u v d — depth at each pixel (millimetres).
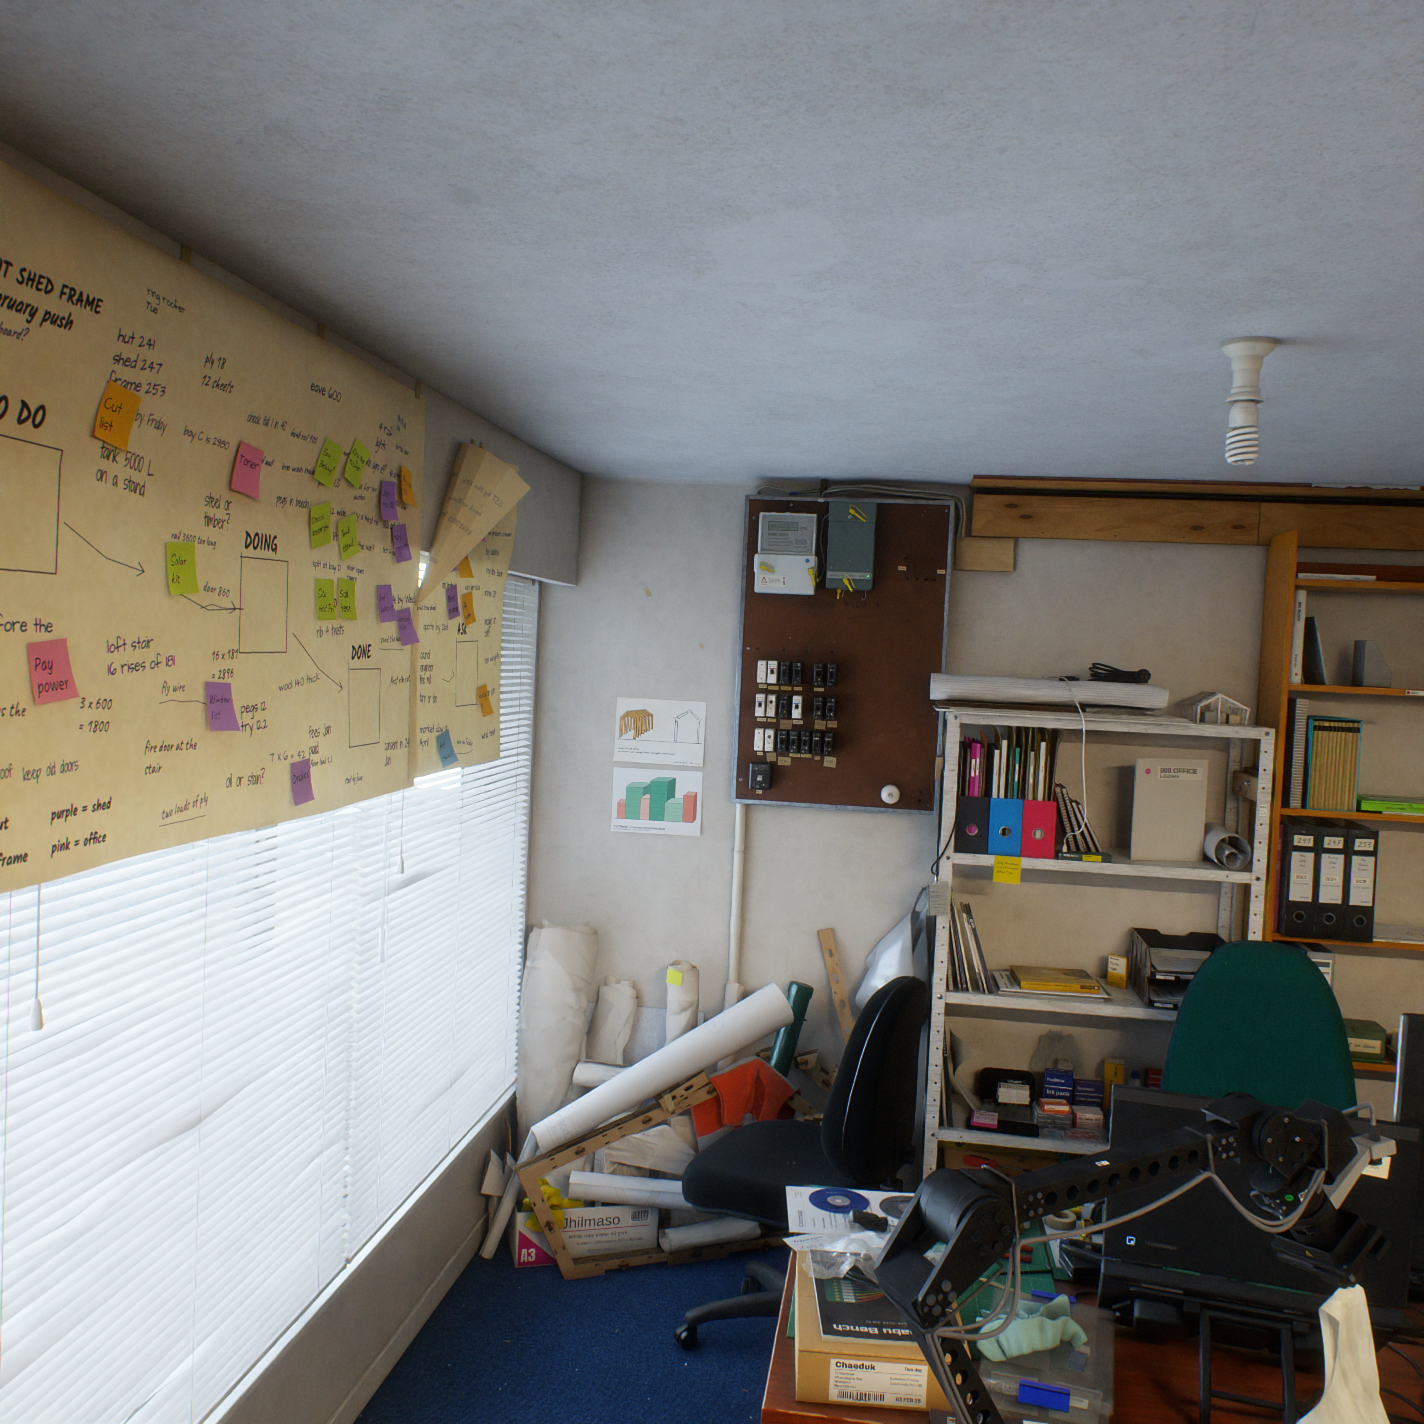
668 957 4249
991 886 4089
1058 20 1115
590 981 4187
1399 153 1363
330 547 2417
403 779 2824
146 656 1846
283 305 2194
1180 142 1360
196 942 2138
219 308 1902
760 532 4017
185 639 1945
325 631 2409
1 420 1523
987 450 3385
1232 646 3958
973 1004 3756
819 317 2131
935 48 1176
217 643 2034
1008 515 3997
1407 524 3831
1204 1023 3305
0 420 1521
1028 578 4039
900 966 3980
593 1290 3699
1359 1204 1842
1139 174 1453
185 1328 2171
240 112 1395
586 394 2878
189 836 1974
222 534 2035
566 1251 3749
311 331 2300
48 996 1781
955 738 3735
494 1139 4062
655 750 4225
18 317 1498
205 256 1943
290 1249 2554
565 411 3100
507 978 3941
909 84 1252
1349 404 2615
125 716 1800
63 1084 1809
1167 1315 1964
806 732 4012
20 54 1277
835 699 3998
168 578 1884
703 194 1581
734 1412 3137
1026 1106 3998
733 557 4171
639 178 1537
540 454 3753
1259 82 1214
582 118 1369
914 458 3576
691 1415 3117
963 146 1397
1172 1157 1409
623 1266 3809
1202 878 3651
